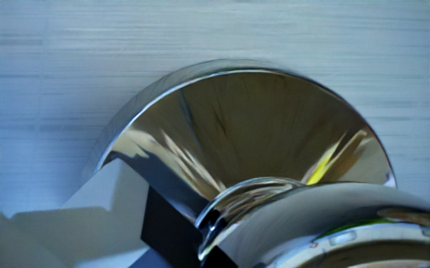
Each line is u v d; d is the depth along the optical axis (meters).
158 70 0.192
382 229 0.118
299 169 0.181
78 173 0.193
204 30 0.192
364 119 0.189
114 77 0.191
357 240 0.117
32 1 0.185
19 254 0.082
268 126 0.181
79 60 0.189
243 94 0.182
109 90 0.191
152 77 0.192
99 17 0.188
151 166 0.180
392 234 0.118
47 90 0.189
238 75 0.183
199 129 0.180
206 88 0.182
